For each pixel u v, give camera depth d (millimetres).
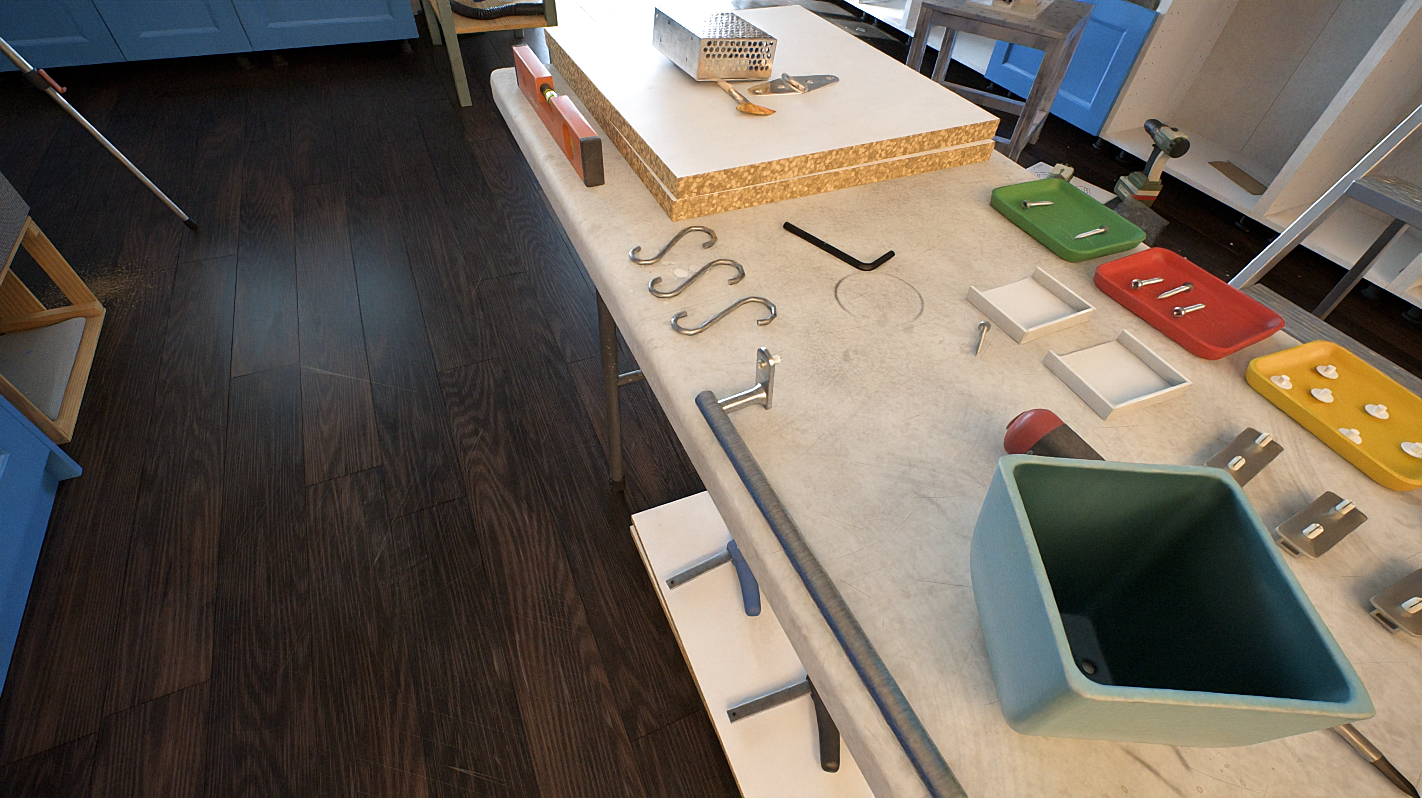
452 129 2243
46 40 2174
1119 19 2119
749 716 911
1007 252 498
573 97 656
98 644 978
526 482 1228
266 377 1380
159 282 1579
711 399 355
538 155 575
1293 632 202
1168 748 253
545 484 1228
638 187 536
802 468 340
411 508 1174
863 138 542
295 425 1293
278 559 1091
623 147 563
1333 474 357
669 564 1085
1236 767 249
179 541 1104
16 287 1387
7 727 894
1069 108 2363
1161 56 2135
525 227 1840
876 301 445
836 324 425
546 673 985
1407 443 370
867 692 262
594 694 968
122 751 882
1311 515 325
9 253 1227
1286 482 351
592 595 1077
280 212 1823
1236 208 1981
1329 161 1868
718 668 969
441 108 2356
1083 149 2419
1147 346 427
